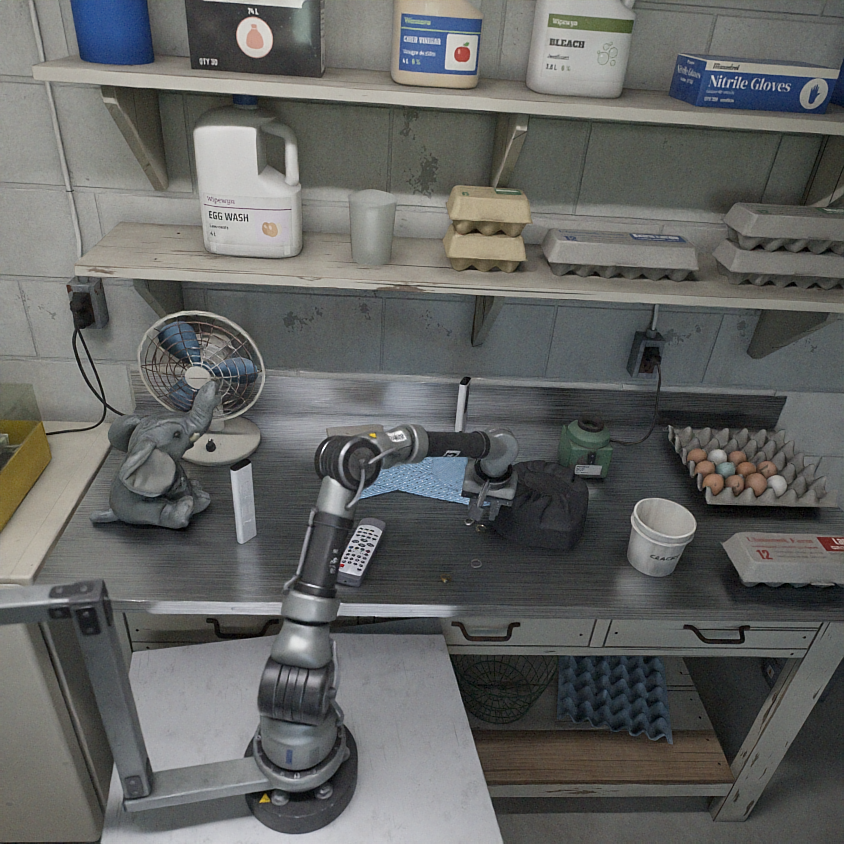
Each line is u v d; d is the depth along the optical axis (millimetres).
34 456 1464
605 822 1802
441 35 1119
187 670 1198
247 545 1323
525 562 1337
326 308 1587
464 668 1936
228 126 1202
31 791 1513
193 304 1568
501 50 1322
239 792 957
